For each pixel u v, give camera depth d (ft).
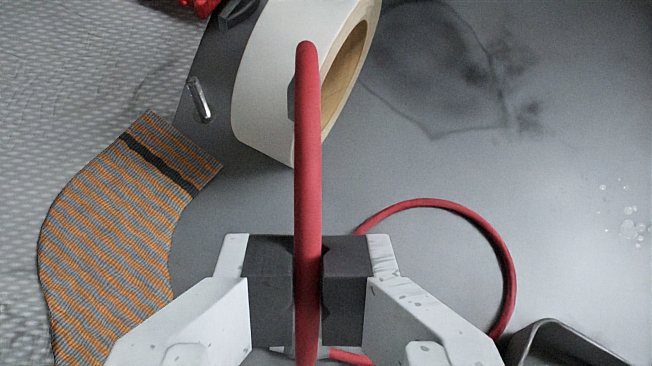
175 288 0.905
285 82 0.710
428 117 1.078
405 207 0.977
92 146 0.999
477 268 0.955
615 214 1.017
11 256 0.906
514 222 0.996
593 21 1.212
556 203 1.018
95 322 0.861
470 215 0.978
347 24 0.721
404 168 1.027
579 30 1.198
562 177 1.042
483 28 1.182
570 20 1.209
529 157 1.056
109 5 1.136
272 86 0.718
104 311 0.869
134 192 0.956
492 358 0.216
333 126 1.055
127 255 0.909
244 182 0.993
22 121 1.011
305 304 0.314
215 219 0.960
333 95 0.995
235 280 0.269
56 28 1.103
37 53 1.075
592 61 1.165
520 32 1.184
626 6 1.238
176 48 1.102
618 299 0.949
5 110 1.018
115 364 0.207
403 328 0.253
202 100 0.958
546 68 1.148
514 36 1.179
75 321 0.859
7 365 0.836
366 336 0.292
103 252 0.908
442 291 0.934
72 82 1.053
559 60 1.160
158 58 1.089
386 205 0.993
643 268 0.976
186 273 0.917
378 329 0.277
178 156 0.993
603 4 1.235
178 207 0.952
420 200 0.982
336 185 1.003
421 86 1.108
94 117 1.024
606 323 0.930
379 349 0.281
